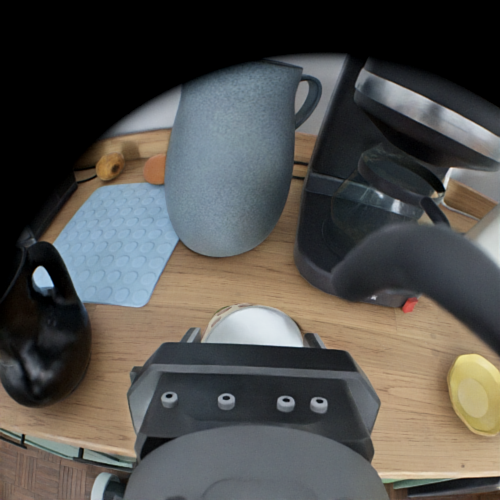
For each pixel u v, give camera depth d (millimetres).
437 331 366
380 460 295
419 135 149
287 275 336
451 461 315
